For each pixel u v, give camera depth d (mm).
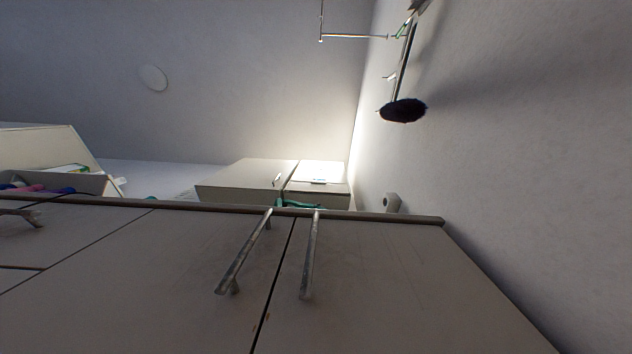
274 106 1788
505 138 260
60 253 253
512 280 234
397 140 665
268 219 311
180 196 1394
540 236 209
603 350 157
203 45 1543
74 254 253
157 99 1801
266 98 1751
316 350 164
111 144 2096
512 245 238
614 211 157
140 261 247
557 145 201
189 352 159
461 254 289
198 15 1438
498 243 257
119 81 1726
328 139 1948
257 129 1922
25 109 1915
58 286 209
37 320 176
